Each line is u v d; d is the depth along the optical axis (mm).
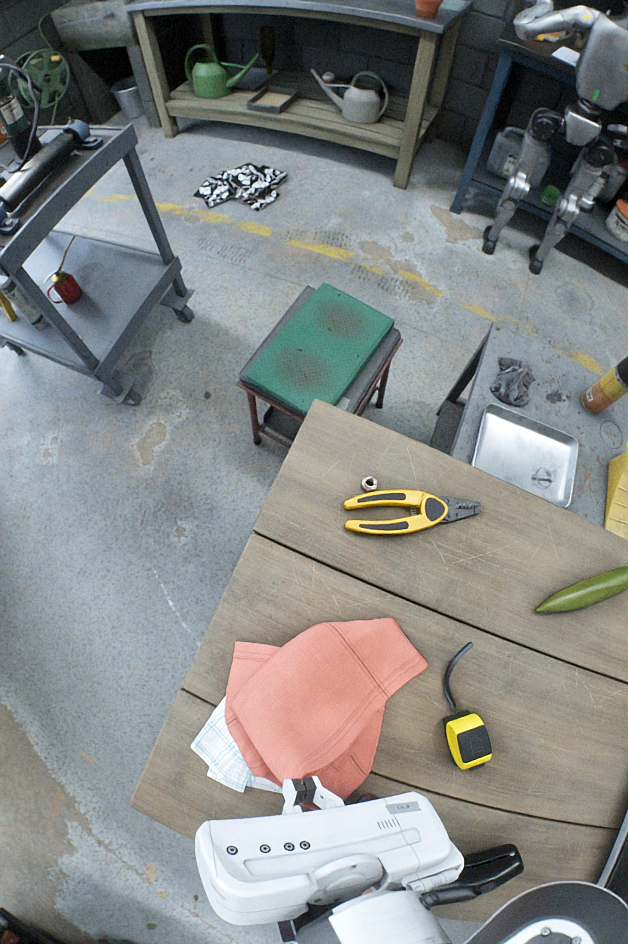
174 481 1371
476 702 475
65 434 1411
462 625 503
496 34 1239
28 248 703
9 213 702
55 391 1460
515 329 1568
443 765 452
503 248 1698
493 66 1406
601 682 478
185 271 1618
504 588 516
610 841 404
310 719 420
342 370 954
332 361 961
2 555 1281
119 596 1261
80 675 1183
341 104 1576
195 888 983
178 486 1366
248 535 1327
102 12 1208
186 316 1481
